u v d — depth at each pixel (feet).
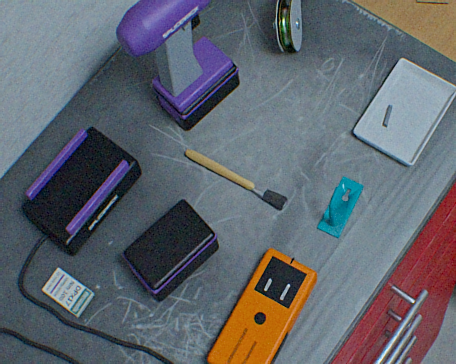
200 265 3.212
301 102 3.535
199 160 3.396
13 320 3.162
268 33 3.700
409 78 3.555
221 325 3.126
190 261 3.118
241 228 3.295
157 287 3.061
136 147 3.474
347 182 3.352
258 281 3.109
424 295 3.331
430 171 3.370
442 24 4.094
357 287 3.170
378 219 3.288
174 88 3.304
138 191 3.384
